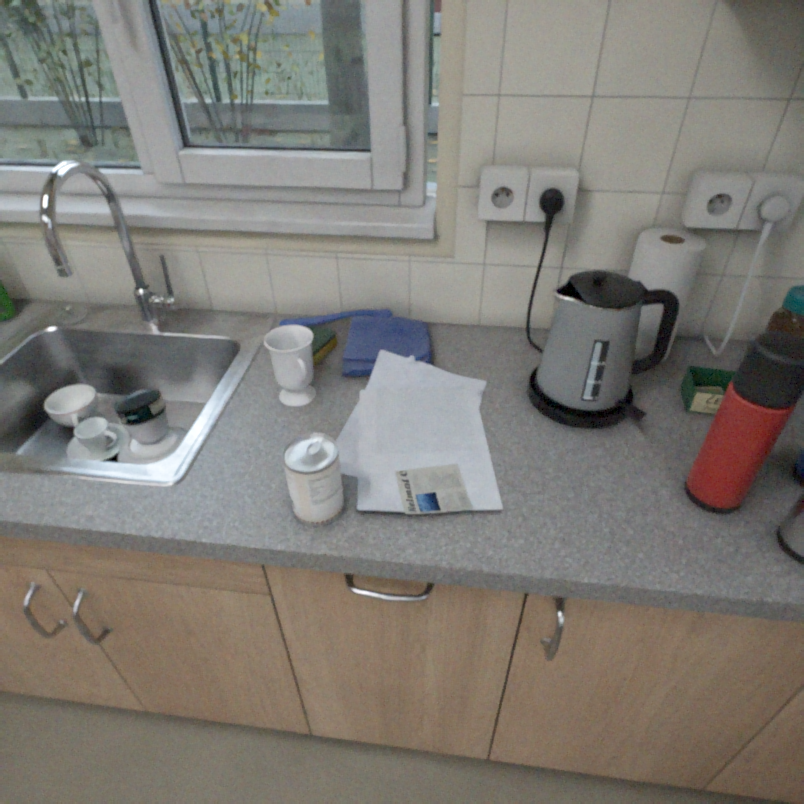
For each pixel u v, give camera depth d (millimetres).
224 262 1185
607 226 1033
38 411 1207
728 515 793
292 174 1110
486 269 1118
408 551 753
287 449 756
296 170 1104
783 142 911
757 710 940
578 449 900
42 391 1216
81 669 1209
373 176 1092
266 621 969
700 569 725
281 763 1363
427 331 1146
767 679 876
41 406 1214
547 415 957
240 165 1112
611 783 1322
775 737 992
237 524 792
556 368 920
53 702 1481
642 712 998
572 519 791
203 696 1214
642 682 932
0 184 1230
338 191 1142
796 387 652
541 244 1071
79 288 1277
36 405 1201
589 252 1069
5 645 1181
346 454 898
